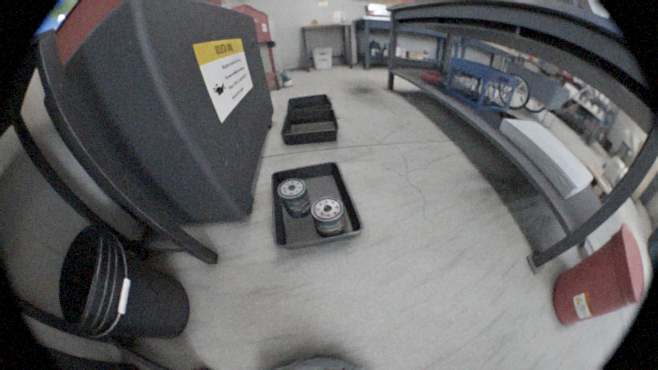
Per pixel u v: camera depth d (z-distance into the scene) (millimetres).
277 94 1711
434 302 417
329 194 731
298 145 993
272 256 565
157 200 463
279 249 582
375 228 617
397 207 670
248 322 409
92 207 346
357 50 2557
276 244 522
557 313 217
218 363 298
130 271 259
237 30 514
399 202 686
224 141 492
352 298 459
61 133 160
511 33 334
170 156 350
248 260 555
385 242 577
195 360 288
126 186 245
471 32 610
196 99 342
